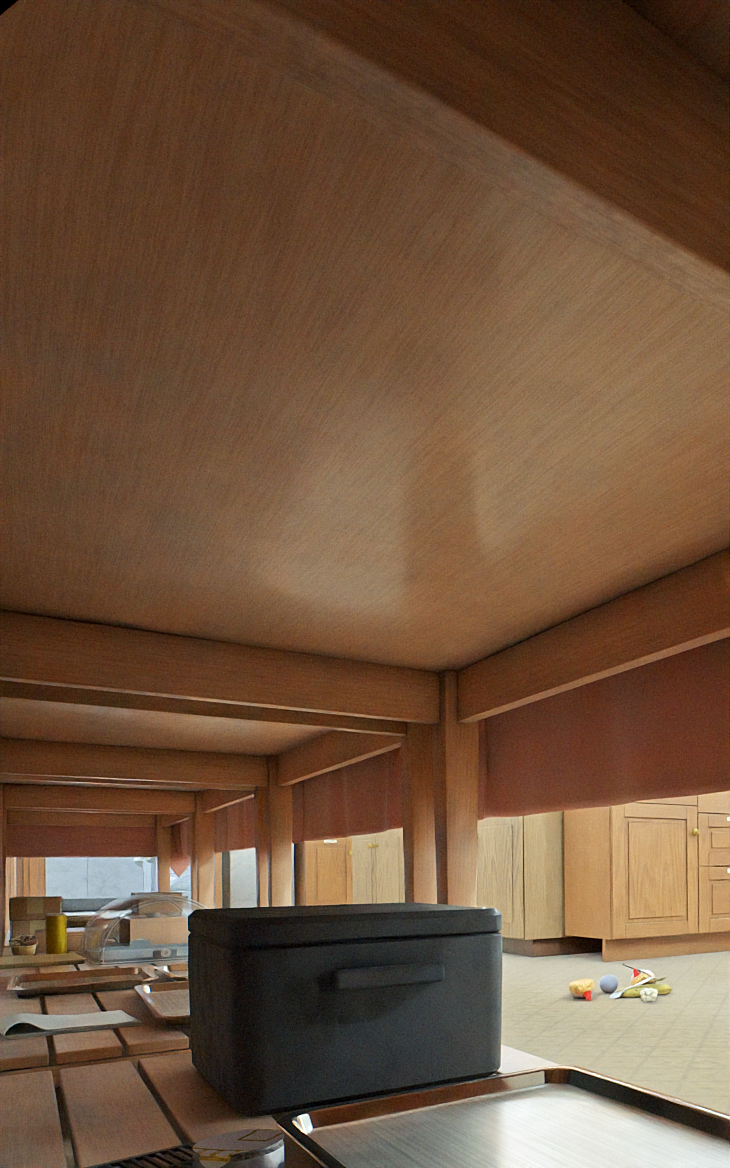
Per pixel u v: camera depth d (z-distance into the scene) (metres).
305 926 0.872
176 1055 1.142
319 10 0.238
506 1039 1.940
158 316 0.486
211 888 3.291
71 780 2.155
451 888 1.374
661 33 0.320
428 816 1.502
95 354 0.520
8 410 0.580
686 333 0.511
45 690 1.160
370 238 0.429
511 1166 0.697
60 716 1.706
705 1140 0.762
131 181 0.388
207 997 0.952
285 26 0.235
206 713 1.289
